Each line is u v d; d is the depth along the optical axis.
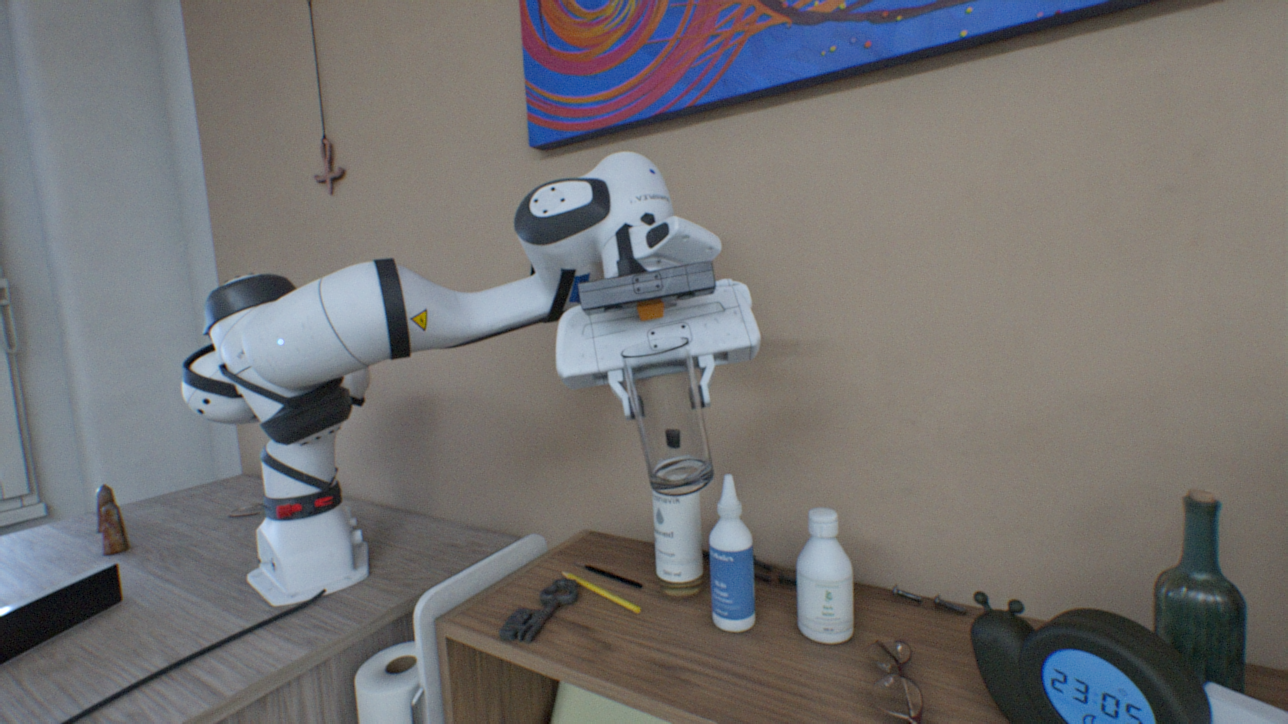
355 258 1.301
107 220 1.596
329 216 1.336
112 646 0.797
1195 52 0.559
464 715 0.759
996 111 0.646
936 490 0.722
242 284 0.663
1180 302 0.584
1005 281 0.659
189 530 1.227
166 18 1.637
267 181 1.460
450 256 1.137
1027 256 0.646
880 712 0.534
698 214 0.850
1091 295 0.620
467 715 0.764
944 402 0.707
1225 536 0.587
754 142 0.794
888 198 0.714
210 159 1.600
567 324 0.570
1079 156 0.612
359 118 1.239
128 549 1.142
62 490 1.584
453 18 1.063
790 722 0.528
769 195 0.792
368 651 0.835
